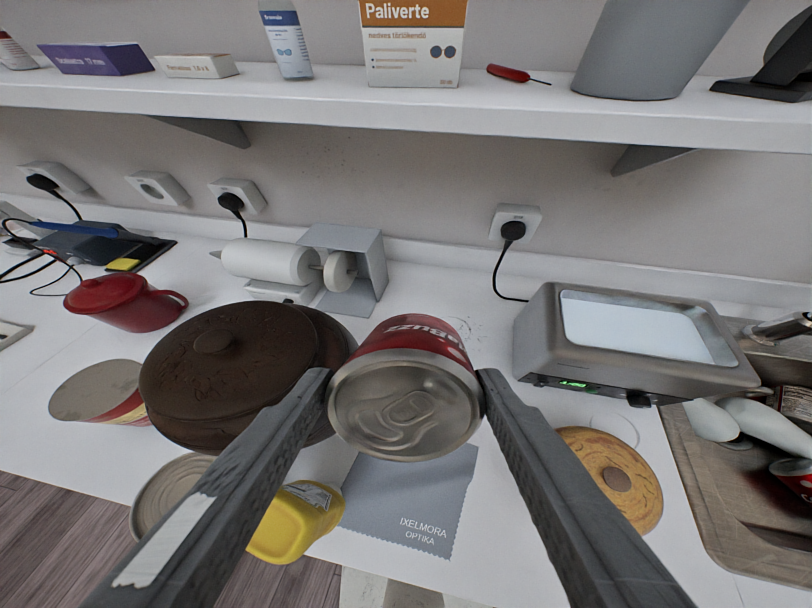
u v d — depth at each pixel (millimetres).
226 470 69
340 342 267
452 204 479
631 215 432
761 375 522
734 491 446
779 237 418
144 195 561
